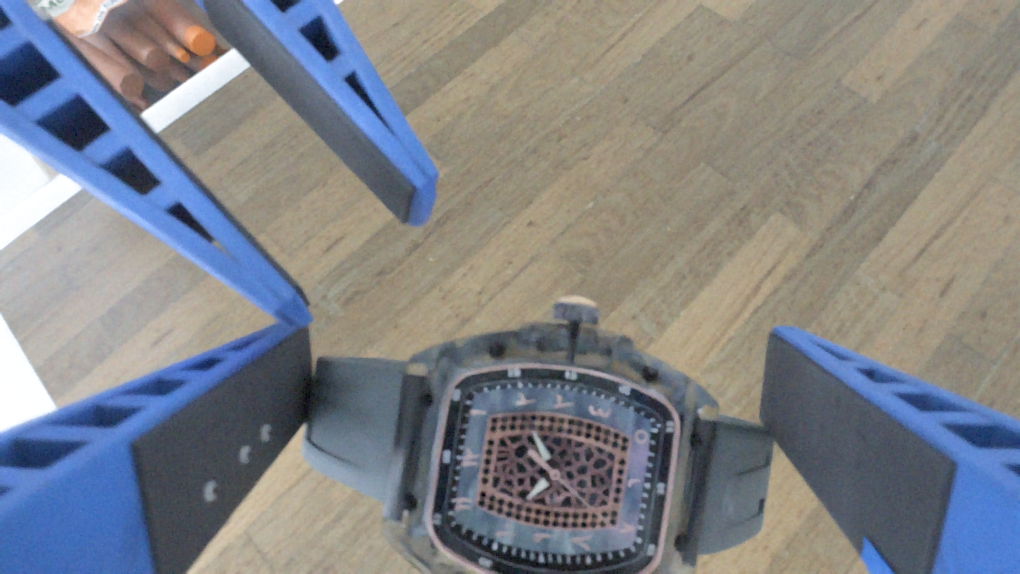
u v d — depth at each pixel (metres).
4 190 1.431
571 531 0.089
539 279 0.269
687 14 0.329
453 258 0.276
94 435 0.063
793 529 0.219
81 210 0.305
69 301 0.283
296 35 0.084
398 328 0.264
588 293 0.264
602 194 0.285
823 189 0.277
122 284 0.284
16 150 1.483
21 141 0.075
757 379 0.243
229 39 0.100
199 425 0.075
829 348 0.094
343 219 0.290
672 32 0.324
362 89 0.087
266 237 0.289
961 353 0.240
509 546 0.089
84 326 0.277
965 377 0.236
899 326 0.247
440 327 0.263
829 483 0.083
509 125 0.306
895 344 0.244
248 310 0.273
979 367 0.238
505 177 0.293
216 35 0.501
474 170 0.296
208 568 0.228
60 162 0.073
